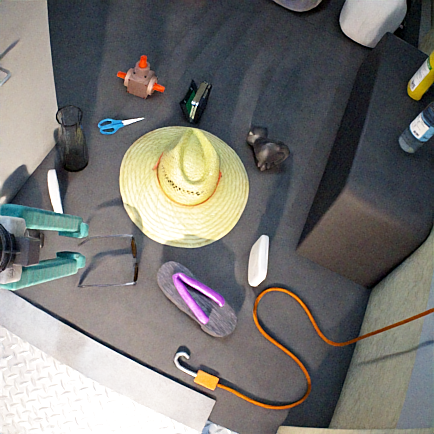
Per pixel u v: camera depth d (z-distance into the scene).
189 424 0.889
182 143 1.034
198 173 1.032
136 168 1.133
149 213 1.088
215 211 1.130
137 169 1.131
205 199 1.104
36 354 0.881
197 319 0.982
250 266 1.084
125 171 1.137
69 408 0.867
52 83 0.941
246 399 0.944
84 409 0.870
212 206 1.128
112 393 0.884
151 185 1.107
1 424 0.838
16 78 0.783
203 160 1.043
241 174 1.220
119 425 0.871
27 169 1.039
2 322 0.887
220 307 1.008
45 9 0.742
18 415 0.849
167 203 1.095
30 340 0.887
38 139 1.019
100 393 0.881
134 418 0.878
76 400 0.872
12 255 0.422
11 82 0.773
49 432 0.850
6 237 0.416
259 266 1.011
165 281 1.009
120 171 1.142
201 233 1.106
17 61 0.753
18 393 0.859
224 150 1.238
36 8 0.711
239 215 1.166
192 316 0.987
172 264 1.030
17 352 0.877
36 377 0.871
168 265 1.025
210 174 1.033
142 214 1.089
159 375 0.926
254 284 1.058
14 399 0.855
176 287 0.992
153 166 1.130
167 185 1.065
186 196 1.061
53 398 0.867
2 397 0.852
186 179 1.022
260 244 1.039
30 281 0.517
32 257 0.444
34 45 0.780
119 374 0.905
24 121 0.905
